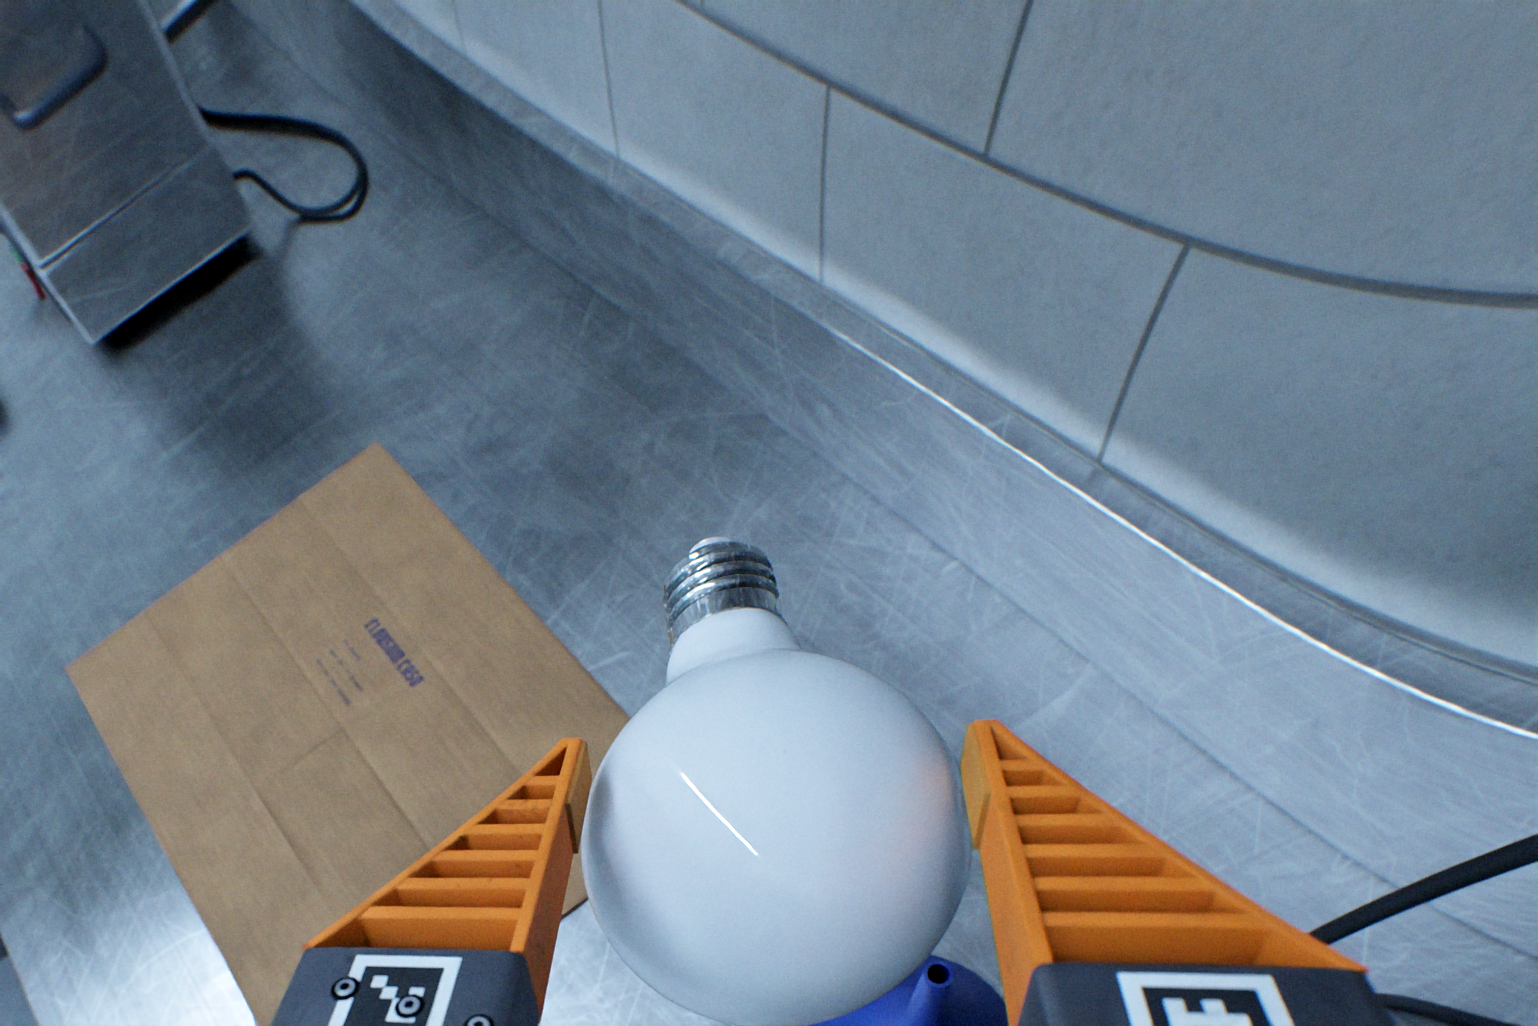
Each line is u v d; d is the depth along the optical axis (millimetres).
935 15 426
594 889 208
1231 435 414
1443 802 422
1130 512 463
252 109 1004
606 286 744
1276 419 398
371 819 639
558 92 671
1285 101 357
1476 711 394
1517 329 348
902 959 190
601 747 610
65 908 686
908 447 564
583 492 694
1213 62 365
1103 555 486
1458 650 403
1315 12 348
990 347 490
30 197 805
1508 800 406
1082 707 539
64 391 915
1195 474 437
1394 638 411
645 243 660
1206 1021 124
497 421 742
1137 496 465
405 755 650
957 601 583
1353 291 364
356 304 841
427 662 673
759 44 503
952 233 467
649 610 642
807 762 178
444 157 838
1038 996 134
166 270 893
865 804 177
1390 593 406
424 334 802
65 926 681
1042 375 473
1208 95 369
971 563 582
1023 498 510
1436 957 452
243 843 660
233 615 740
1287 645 429
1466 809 418
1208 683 479
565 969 567
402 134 882
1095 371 447
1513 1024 432
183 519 800
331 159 935
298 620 720
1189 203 384
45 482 871
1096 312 430
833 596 607
